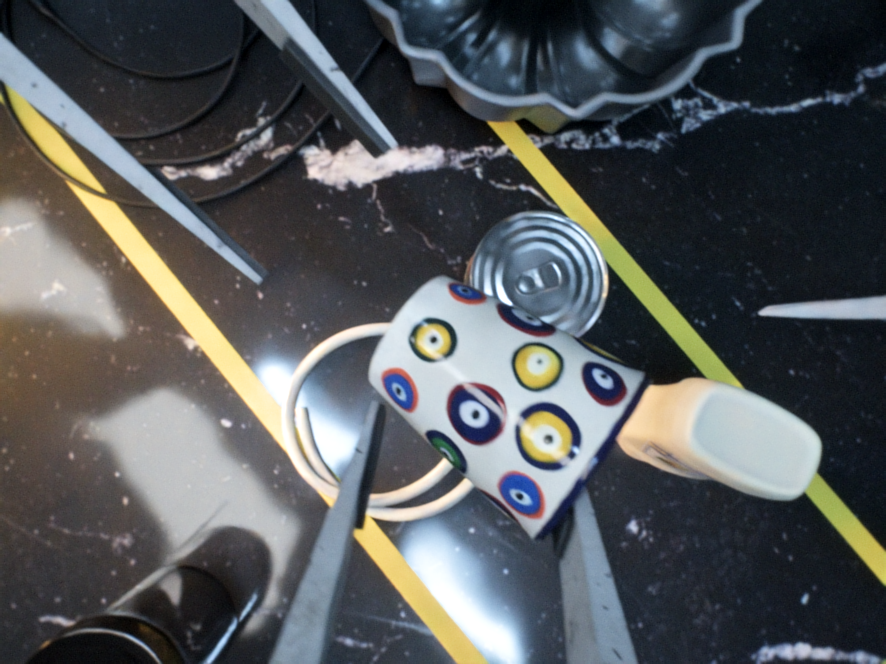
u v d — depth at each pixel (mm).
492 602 456
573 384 166
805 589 473
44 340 452
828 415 486
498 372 168
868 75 515
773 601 470
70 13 475
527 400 165
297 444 451
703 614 466
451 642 452
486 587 457
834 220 502
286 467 455
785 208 500
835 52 515
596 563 150
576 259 446
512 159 488
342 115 167
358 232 474
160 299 460
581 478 158
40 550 439
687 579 467
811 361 490
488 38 483
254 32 479
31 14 473
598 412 163
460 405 170
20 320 452
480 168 486
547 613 458
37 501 441
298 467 446
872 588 476
